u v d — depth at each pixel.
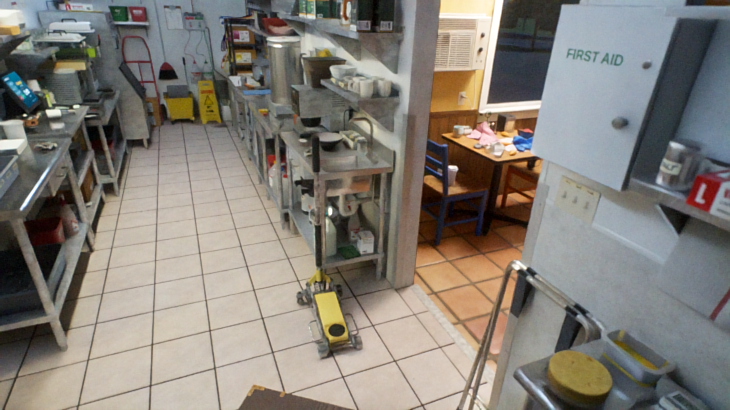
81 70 4.222
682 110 1.093
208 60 6.758
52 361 2.320
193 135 6.072
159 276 3.031
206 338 2.500
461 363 2.389
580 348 1.289
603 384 1.102
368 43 2.333
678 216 1.072
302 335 2.544
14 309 2.248
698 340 1.147
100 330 2.537
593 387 1.092
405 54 2.354
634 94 1.064
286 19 3.952
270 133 3.319
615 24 1.083
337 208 3.280
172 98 6.302
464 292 2.975
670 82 1.031
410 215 2.752
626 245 1.292
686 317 1.166
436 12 2.242
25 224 2.770
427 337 2.563
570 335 1.482
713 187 0.859
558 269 1.557
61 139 2.904
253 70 5.398
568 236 1.491
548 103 1.312
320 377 2.268
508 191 4.162
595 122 1.174
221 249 3.379
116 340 2.468
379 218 2.837
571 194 1.450
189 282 2.978
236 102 4.918
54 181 2.559
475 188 3.483
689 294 1.099
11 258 2.572
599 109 1.157
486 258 3.386
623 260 1.311
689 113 1.085
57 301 2.360
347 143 2.988
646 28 1.016
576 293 1.497
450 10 3.435
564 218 1.495
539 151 1.374
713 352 1.118
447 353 2.453
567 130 1.262
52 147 2.753
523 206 4.288
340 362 2.365
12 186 2.199
